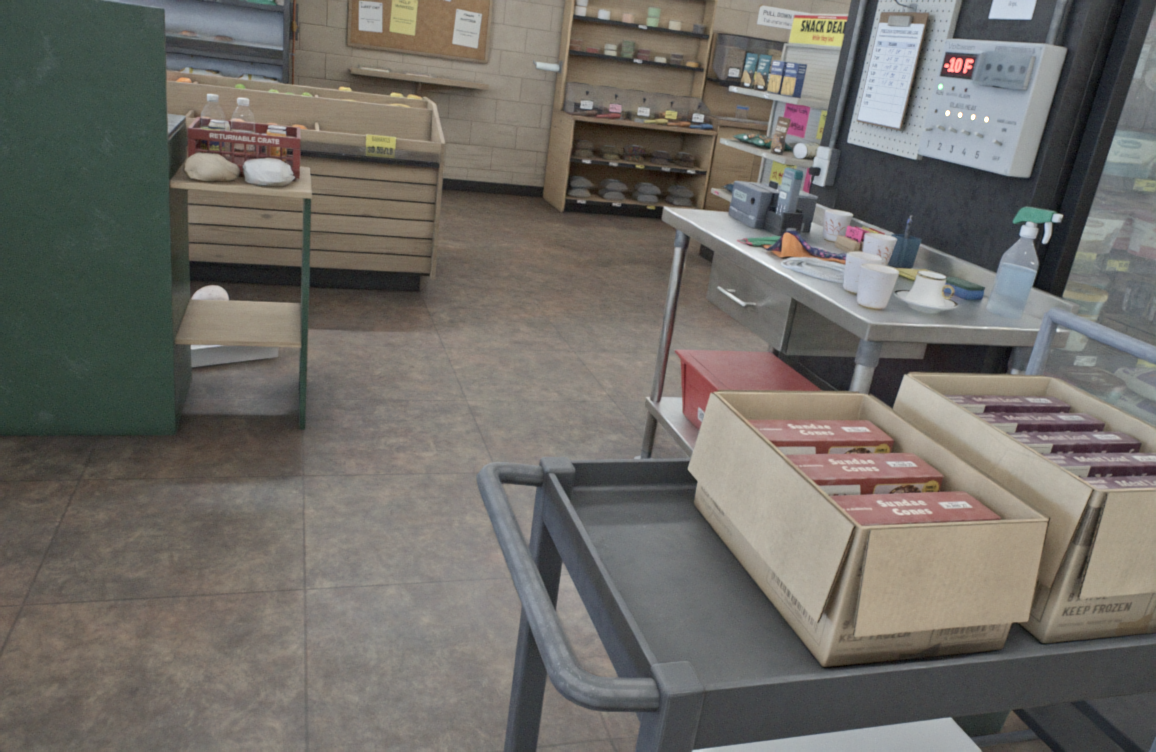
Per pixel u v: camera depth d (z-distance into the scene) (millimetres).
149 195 2645
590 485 1185
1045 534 920
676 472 1218
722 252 2527
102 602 2098
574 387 3812
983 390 1253
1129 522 937
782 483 955
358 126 4730
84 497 2508
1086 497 924
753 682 796
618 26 7855
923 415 1161
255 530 2467
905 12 2563
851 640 888
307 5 7111
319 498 2673
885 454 1066
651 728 789
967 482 1013
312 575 2307
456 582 2363
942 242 2471
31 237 2595
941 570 872
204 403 3182
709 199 8043
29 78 2453
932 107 2415
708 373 2815
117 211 2636
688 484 1230
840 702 834
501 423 3361
